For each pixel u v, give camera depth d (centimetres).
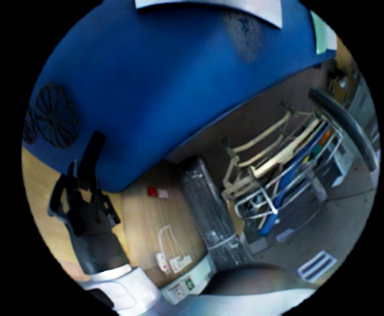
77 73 5.6
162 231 65.0
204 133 133.9
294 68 20.0
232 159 136.9
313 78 107.0
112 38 5.5
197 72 16.9
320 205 160.7
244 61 17.0
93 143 13.5
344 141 137.3
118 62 9.4
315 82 118.1
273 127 128.7
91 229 5.8
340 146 136.6
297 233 149.0
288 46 12.8
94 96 10.9
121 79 11.9
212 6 5.7
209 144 154.9
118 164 25.6
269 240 226.2
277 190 89.7
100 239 5.0
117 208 38.3
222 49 14.1
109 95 12.7
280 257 108.9
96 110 12.9
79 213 5.4
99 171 24.0
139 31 6.9
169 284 29.1
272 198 84.5
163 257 44.7
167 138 26.8
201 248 83.9
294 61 17.4
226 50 14.4
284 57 16.3
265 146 250.1
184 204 117.1
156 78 14.9
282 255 111.1
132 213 54.2
